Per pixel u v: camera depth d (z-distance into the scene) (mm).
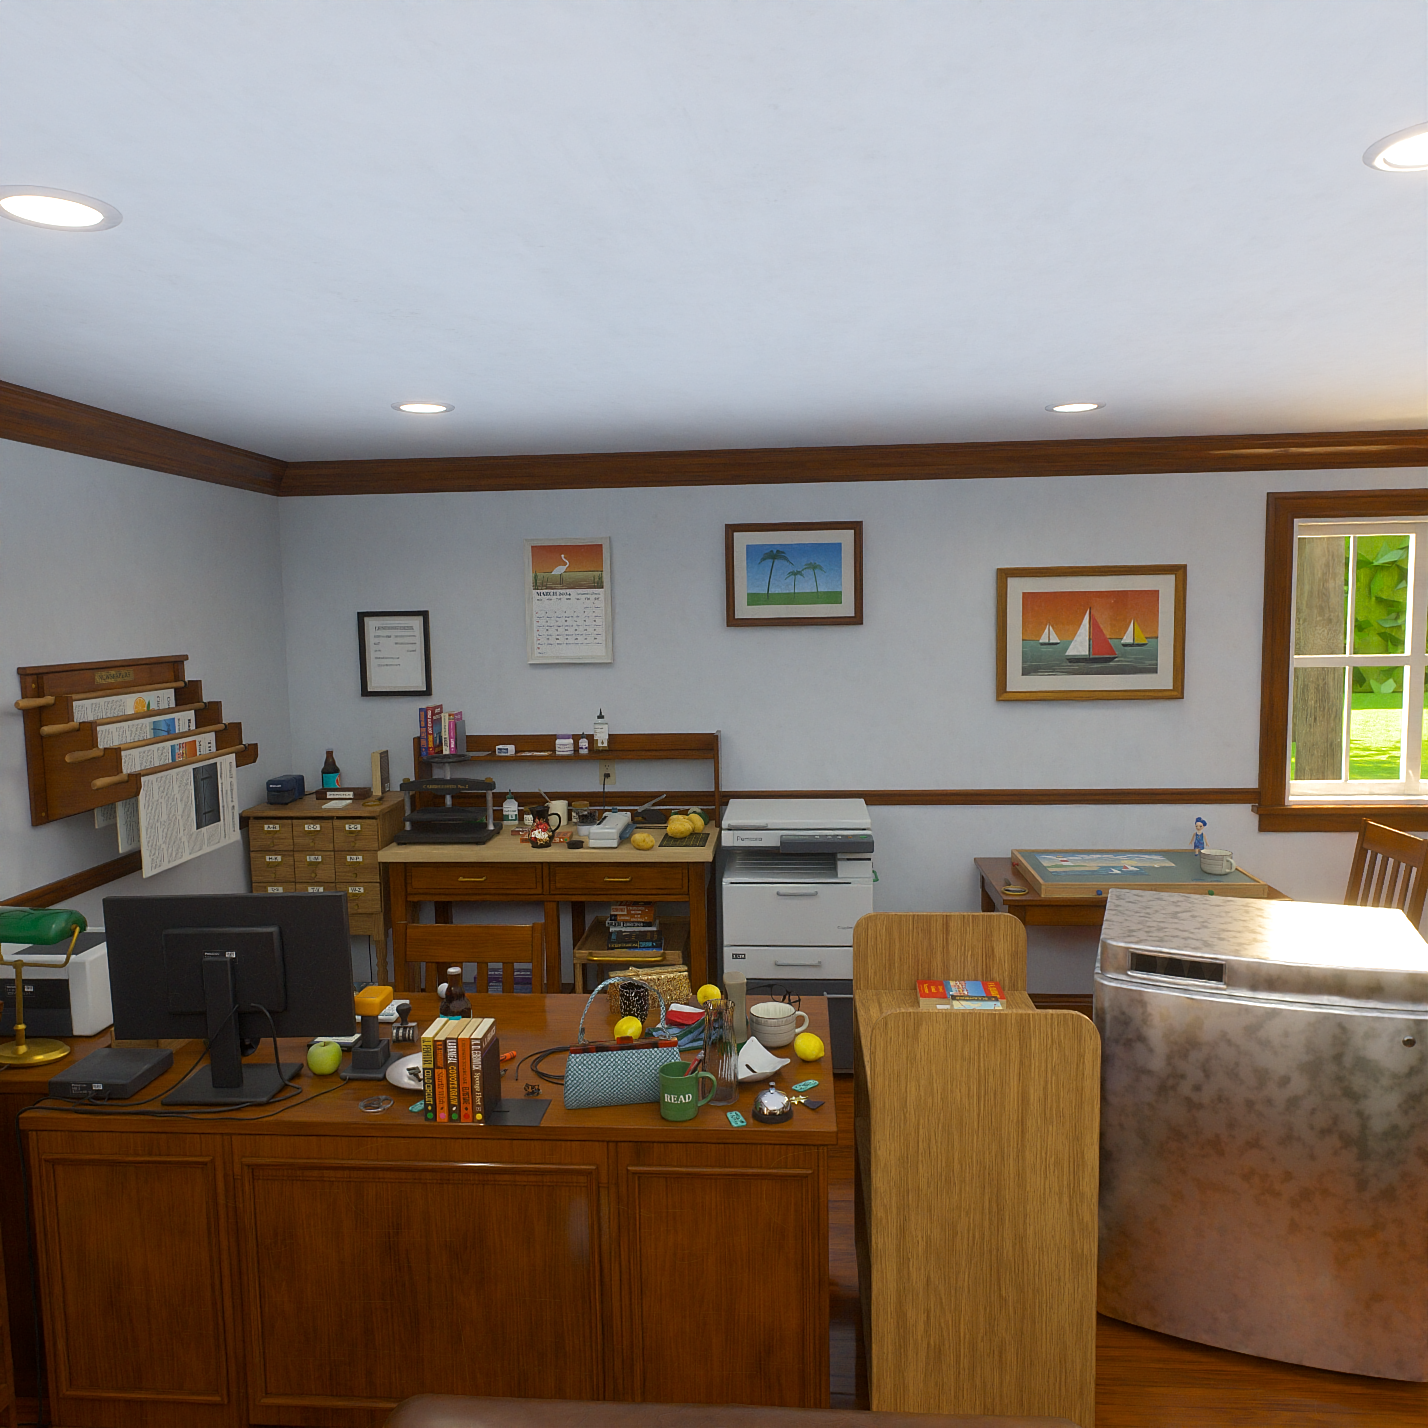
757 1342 2224
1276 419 3923
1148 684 4459
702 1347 2234
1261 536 4393
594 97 1367
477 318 2385
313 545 4682
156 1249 2303
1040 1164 2153
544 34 1216
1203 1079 2545
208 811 3617
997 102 1400
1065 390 3315
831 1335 2713
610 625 4577
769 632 4574
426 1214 2251
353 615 4698
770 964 4114
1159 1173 2611
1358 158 1600
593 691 4653
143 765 3375
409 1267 2265
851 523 4470
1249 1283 2545
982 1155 2160
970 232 1889
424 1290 2267
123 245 1878
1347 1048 2429
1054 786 4548
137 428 3538
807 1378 2217
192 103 1364
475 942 3083
